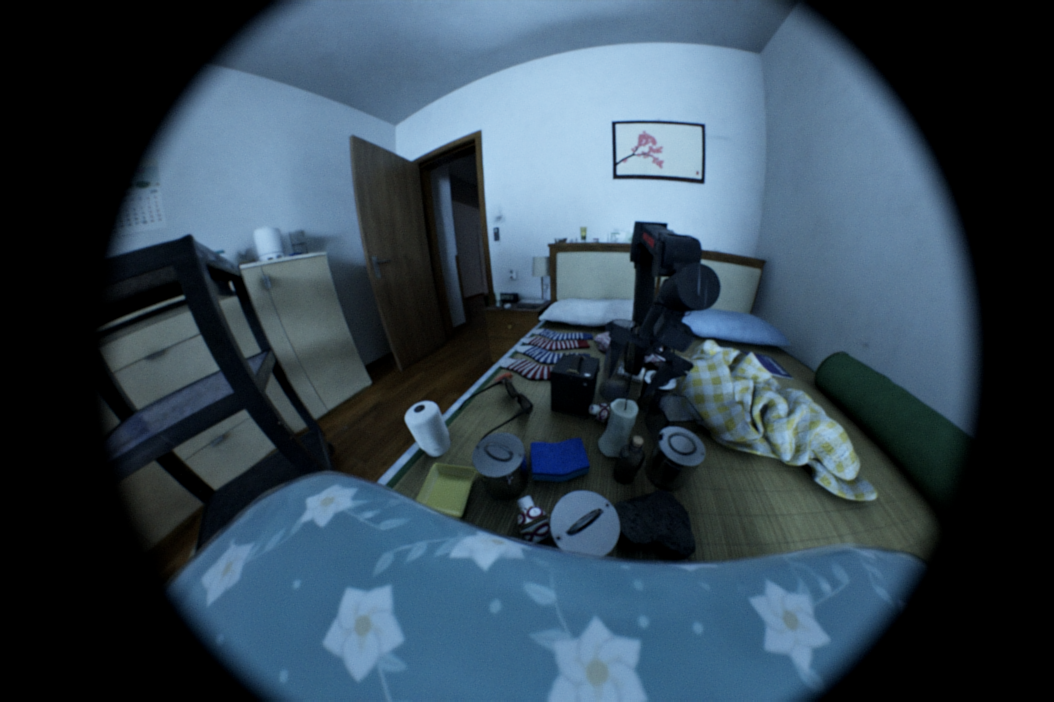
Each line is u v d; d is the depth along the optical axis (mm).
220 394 219
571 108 911
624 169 1025
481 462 253
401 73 656
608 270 1200
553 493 280
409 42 441
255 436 567
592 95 826
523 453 267
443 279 2129
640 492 267
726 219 957
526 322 1360
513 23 450
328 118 682
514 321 1386
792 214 595
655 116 791
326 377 1003
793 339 694
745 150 687
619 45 566
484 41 558
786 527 150
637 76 670
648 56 564
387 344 1821
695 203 991
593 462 329
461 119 1101
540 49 655
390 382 1471
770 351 693
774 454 257
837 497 141
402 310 1570
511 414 453
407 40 423
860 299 318
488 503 265
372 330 1639
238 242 515
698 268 200
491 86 915
